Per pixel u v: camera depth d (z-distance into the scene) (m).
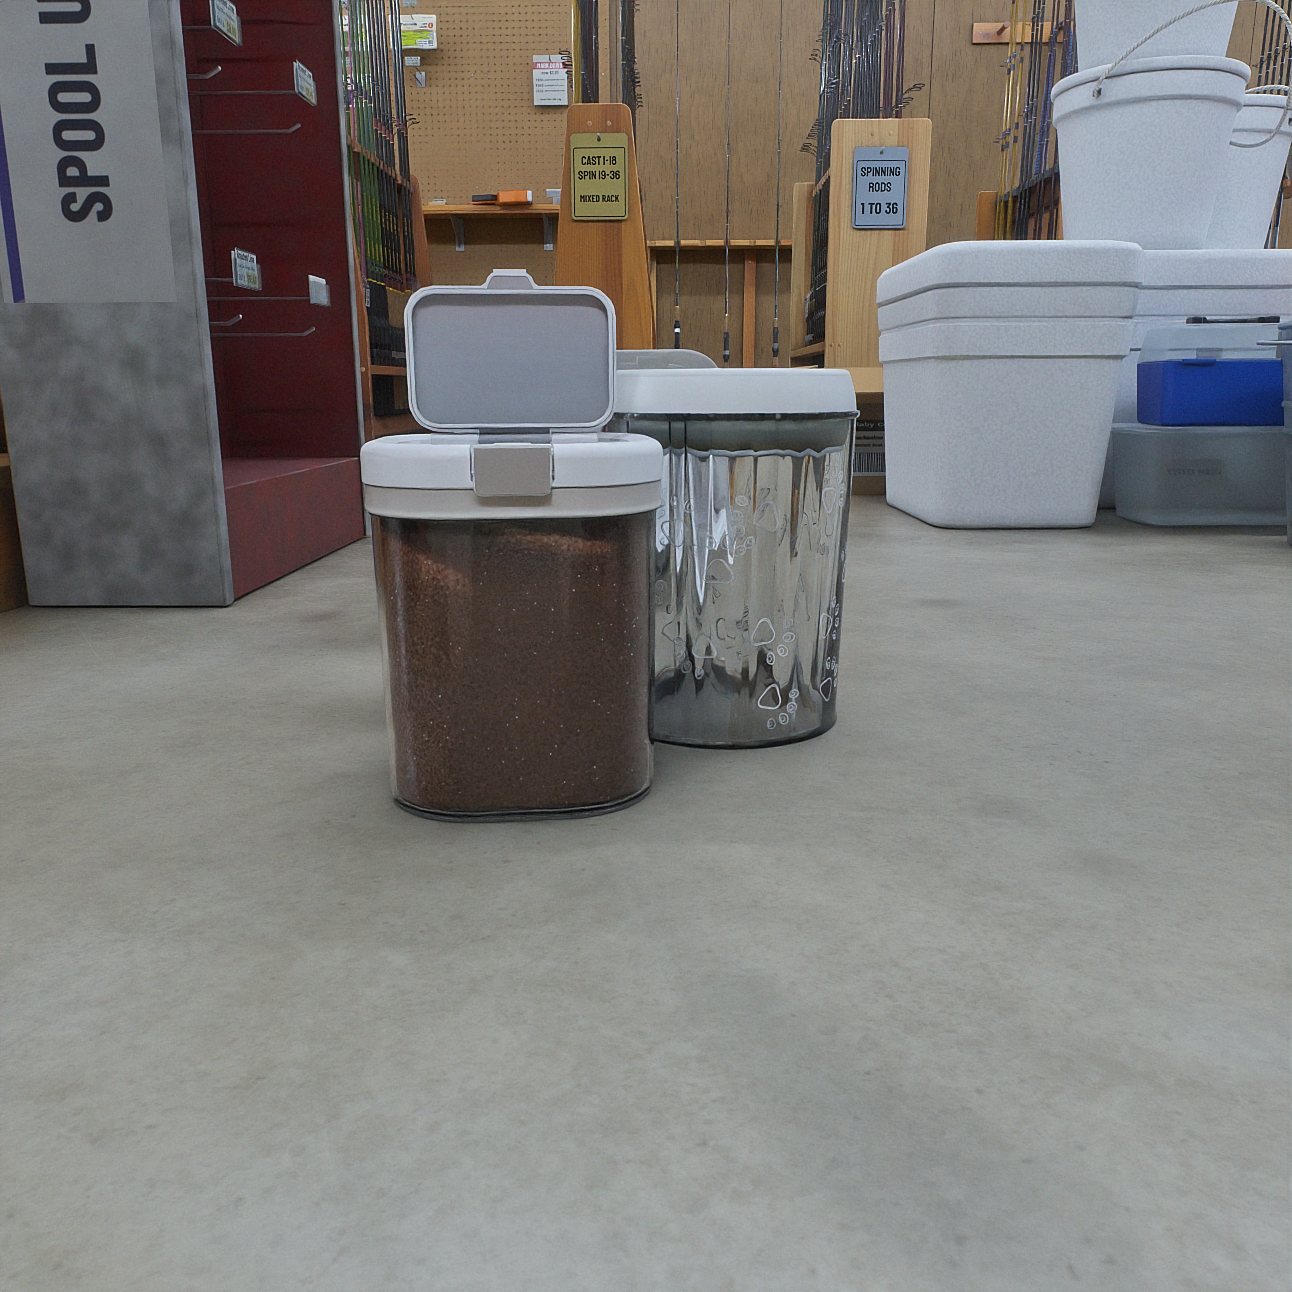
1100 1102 0.287
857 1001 0.335
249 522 0.997
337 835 0.460
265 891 0.409
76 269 0.877
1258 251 1.555
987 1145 0.271
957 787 0.512
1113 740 0.579
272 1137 0.275
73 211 0.867
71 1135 0.276
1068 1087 0.293
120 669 0.735
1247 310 1.570
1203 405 1.414
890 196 2.470
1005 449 1.400
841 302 2.531
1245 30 4.211
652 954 0.363
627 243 2.360
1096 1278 0.230
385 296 2.734
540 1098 0.290
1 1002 0.336
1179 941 0.370
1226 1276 0.231
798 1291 0.227
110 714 0.633
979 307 1.346
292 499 1.110
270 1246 0.240
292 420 1.348
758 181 4.370
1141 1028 0.320
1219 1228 0.244
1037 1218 0.247
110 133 0.853
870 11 2.838
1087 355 1.364
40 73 0.845
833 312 2.537
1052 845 0.447
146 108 0.849
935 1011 0.329
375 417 2.688
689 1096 0.290
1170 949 0.365
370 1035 0.318
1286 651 0.771
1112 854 0.439
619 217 2.340
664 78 4.291
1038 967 0.354
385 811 0.486
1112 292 1.342
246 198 1.291
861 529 1.436
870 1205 0.251
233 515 0.960
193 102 1.248
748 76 4.284
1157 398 1.437
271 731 0.600
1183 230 1.589
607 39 4.241
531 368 0.522
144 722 0.618
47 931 0.380
